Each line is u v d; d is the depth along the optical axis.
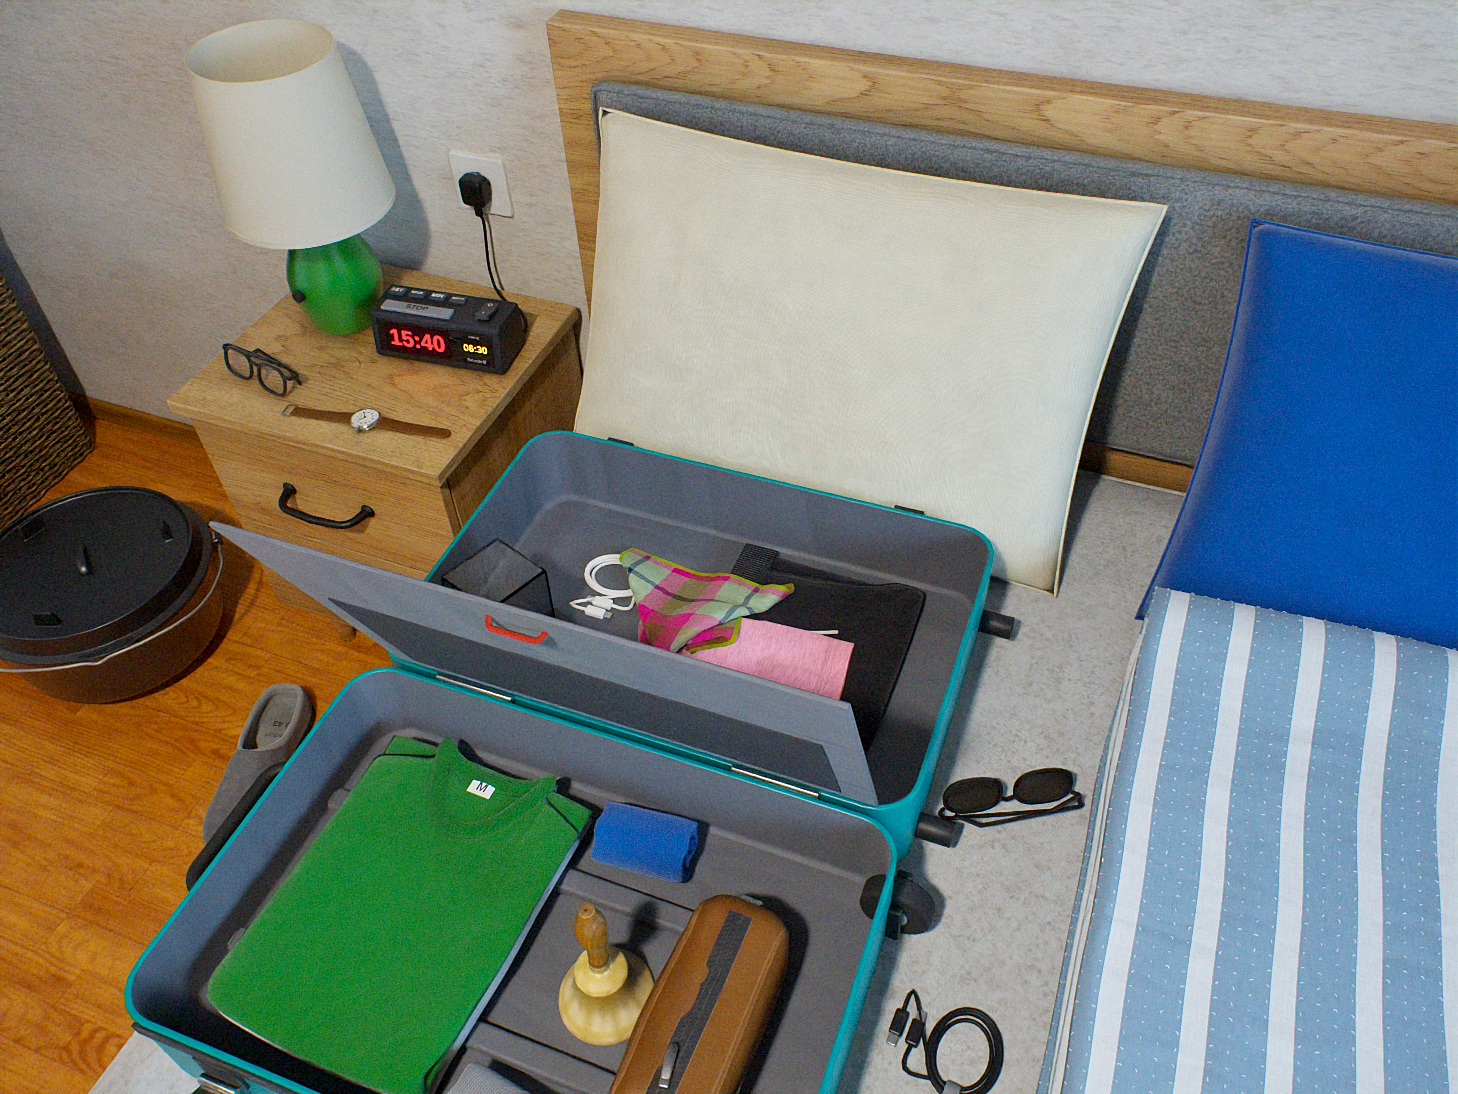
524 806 1.088
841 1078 0.961
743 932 0.949
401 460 1.485
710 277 1.265
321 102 1.418
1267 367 1.128
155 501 1.967
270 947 0.997
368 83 1.590
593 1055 0.976
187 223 1.934
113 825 1.789
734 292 1.261
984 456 1.232
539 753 1.142
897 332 1.210
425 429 1.520
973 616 1.151
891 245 1.198
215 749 1.875
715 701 0.829
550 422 1.742
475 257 1.735
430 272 1.793
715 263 1.259
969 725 1.205
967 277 1.178
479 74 1.511
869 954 0.930
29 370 2.192
